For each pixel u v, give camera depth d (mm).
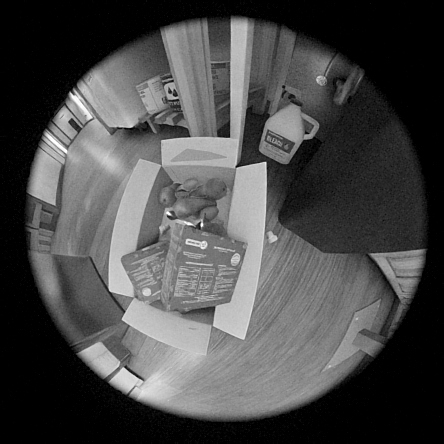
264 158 440
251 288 198
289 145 329
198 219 380
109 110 263
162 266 240
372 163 52
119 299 298
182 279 136
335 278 314
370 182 67
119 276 211
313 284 317
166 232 362
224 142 268
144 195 282
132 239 251
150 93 234
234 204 273
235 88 151
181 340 159
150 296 206
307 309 293
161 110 339
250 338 275
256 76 327
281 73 226
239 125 252
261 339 271
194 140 270
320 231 242
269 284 327
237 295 207
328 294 300
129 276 181
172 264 133
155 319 188
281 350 246
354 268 314
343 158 100
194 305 148
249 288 200
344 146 99
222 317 205
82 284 185
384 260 153
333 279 314
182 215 310
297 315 290
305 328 269
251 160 437
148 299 201
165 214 386
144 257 212
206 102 195
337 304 281
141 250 223
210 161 300
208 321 223
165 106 331
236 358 246
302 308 296
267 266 342
